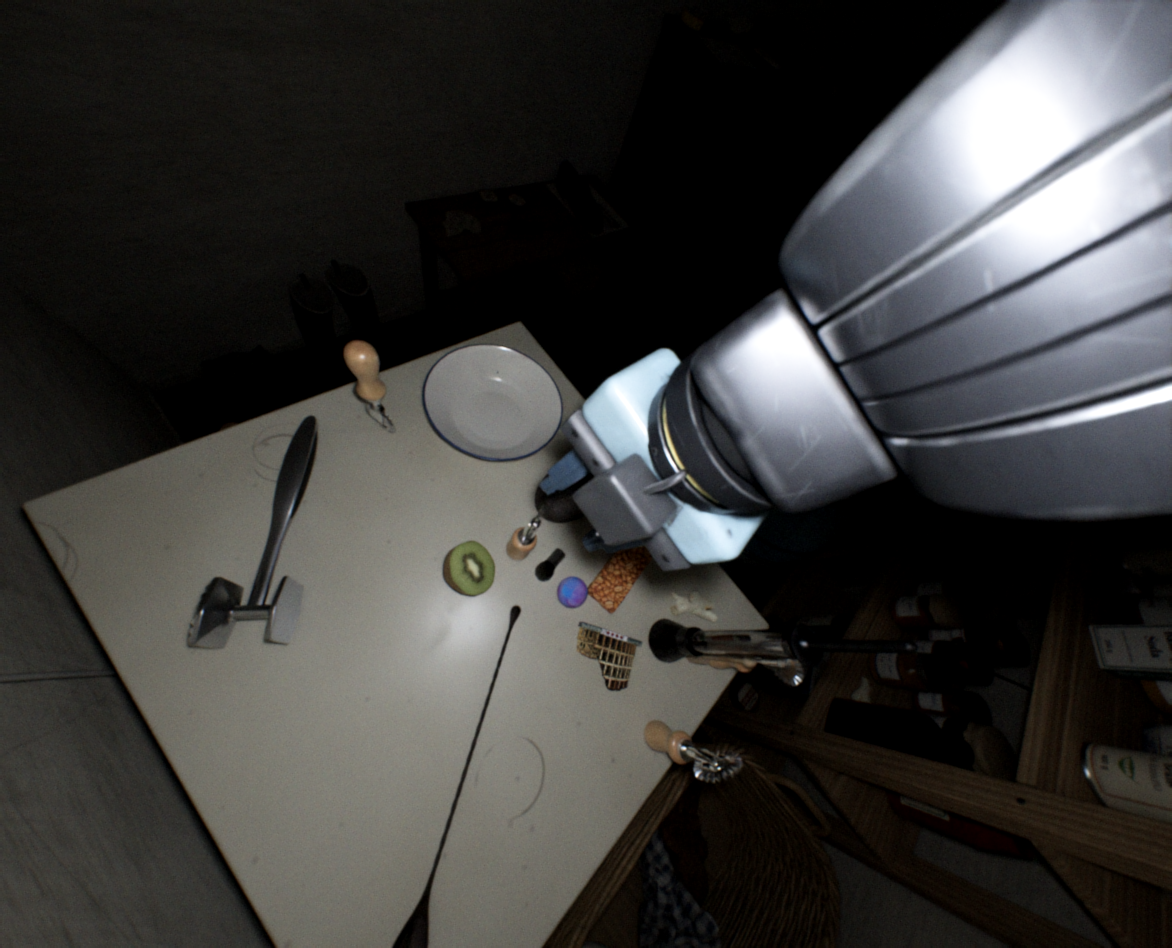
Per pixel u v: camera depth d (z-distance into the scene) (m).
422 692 0.359
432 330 1.516
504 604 0.413
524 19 0.965
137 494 0.347
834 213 0.069
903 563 0.951
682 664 0.451
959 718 0.739
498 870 0.329
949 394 0.070
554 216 1.326
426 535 0.414
